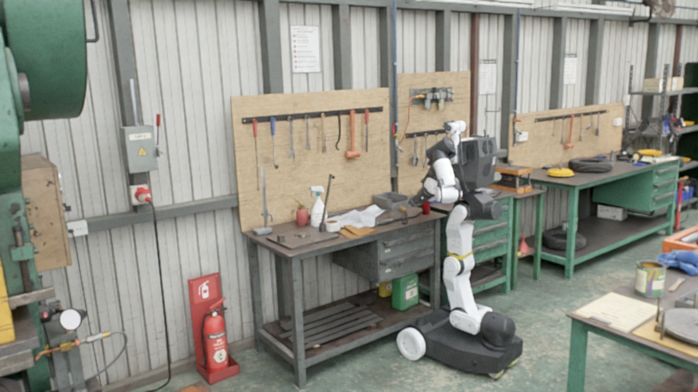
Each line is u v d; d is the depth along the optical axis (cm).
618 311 211.9
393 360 342.2
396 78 390.2
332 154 369.7
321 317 360.3
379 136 392.1
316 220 342.0
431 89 415.5
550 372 323.0
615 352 342.9
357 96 374.5
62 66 149.7
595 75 553.9
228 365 333.7
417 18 412.1
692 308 208.8
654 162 524.4
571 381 218.5
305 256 301.8
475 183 306.0
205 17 315.2
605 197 566.6
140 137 284.7
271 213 348.5
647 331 194.8
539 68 513.0
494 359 310.8
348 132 374.8
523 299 425.6
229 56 327.7
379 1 375.5
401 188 414.1
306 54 359.0
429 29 421.3
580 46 547.0
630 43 581.8
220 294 337.3
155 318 326.2
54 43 144.6
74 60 150.3
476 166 302.8
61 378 174.1
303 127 352.4
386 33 385.4
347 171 379.8
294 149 351.0
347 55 366.8
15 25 137.3
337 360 344.4
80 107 167.0
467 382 315.5
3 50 125.6
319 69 366.9
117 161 298.7
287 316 372.0
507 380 316.2
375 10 389.5
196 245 336.2
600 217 584.3
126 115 288.2
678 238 318.5
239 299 360.1
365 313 363.8
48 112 163.9
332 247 312.1
